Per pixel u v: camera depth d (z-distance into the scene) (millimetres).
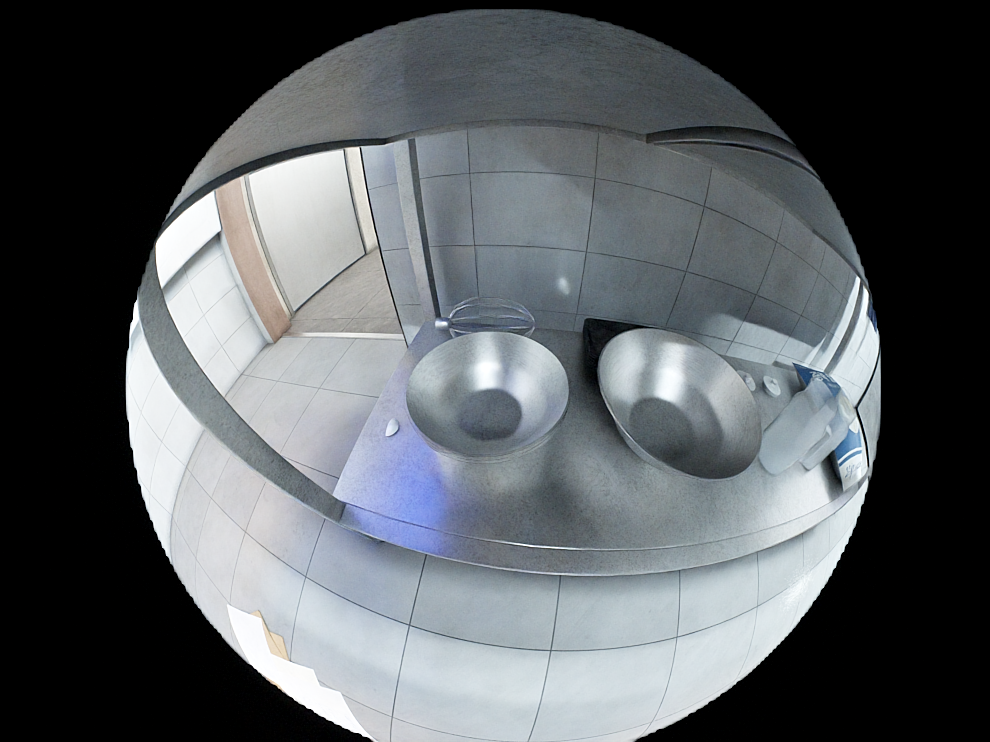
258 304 915
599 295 701
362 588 424
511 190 525
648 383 525
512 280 714
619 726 142
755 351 691
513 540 355
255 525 471
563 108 181
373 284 1428
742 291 559
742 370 596
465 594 438
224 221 534
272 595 345
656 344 506
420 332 710
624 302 700
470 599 431
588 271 654
